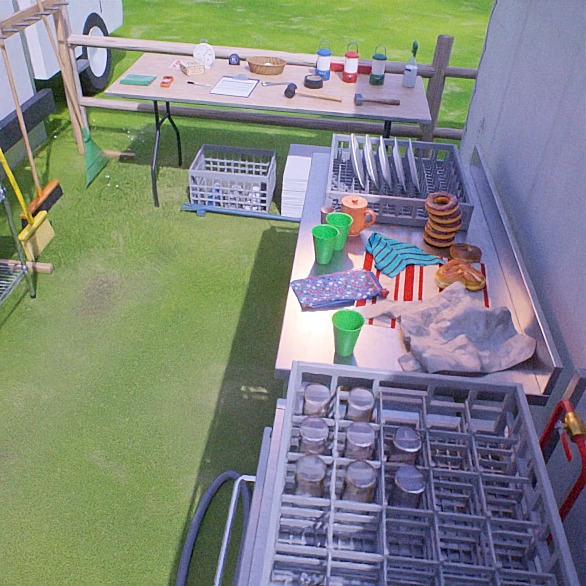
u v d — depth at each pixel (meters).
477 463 1.159
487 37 2.746
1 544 1.965
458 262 1.769
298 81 3.570
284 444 1.097
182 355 2.719
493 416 2.113
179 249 3.404
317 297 1.650
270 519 0.975
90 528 2.024
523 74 2.138
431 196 1.862
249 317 2.959
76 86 4.177
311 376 1.447
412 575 1.024
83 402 2.466
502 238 1.862
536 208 1.862
